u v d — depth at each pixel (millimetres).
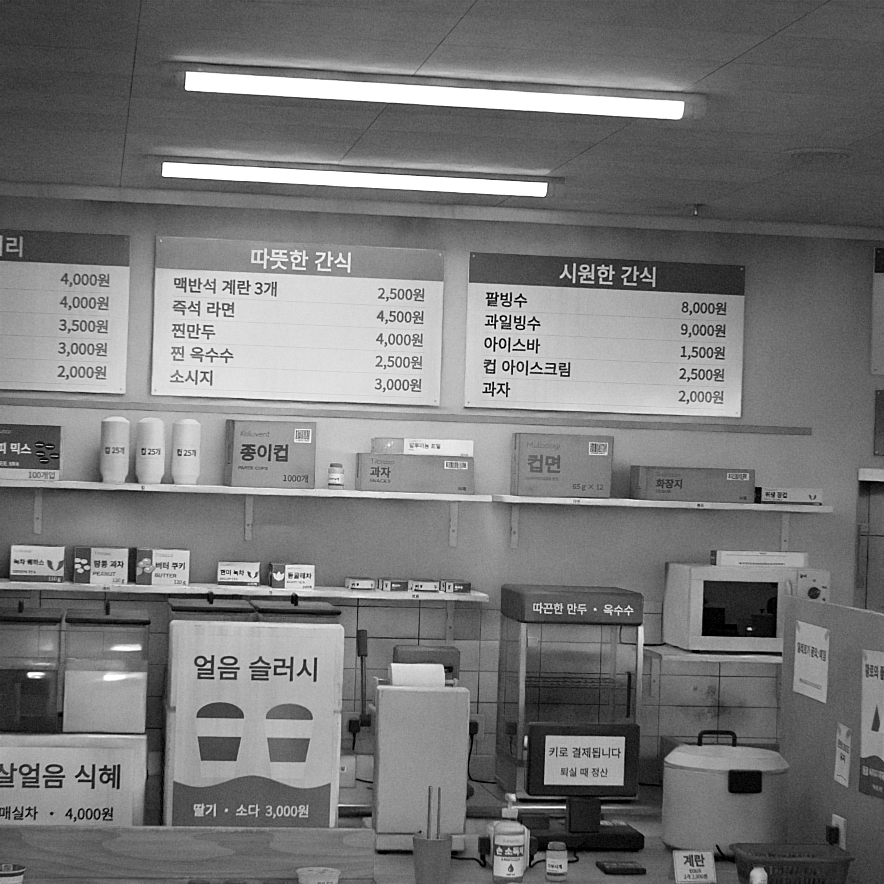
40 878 4962
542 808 6728
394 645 7226
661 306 7355
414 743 5399
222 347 7135
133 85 5156
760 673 7411
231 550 7150
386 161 6294
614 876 5212
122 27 4465
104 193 7091
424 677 5523
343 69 4854
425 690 5405
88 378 7071
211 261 7132
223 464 7148
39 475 6885
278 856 5042
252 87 4863
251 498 7153
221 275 7136
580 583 7322
